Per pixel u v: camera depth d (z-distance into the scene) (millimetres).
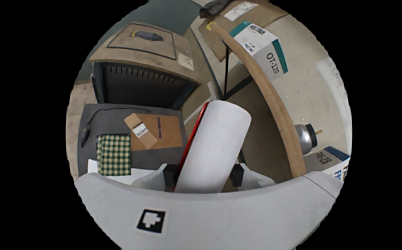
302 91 180
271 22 173
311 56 124
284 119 81
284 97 224
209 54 459
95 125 265
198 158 68
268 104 93
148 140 435
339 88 75
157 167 430
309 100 168
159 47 367
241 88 326
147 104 607
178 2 339
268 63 146
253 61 99
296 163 70
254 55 131
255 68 99
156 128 494
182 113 685
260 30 110
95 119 268
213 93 419
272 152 257
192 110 582
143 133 431
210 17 418
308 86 163
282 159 233
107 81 288
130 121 401
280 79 225
